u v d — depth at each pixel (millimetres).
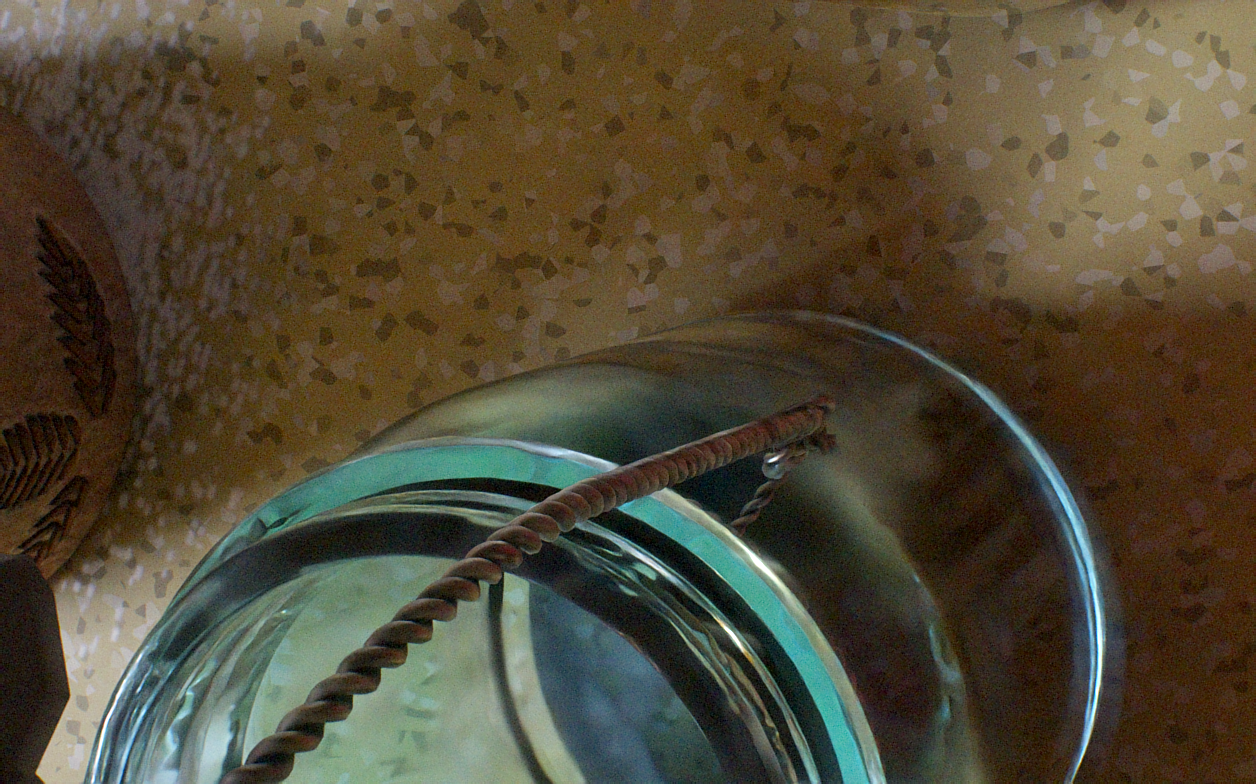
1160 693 359
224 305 393
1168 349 354
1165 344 354
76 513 392
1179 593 357
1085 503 359
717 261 370
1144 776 361
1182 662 358
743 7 366
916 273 363
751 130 367
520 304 379
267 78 387
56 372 375
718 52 367
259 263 390
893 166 362
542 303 378
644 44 370
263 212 389
